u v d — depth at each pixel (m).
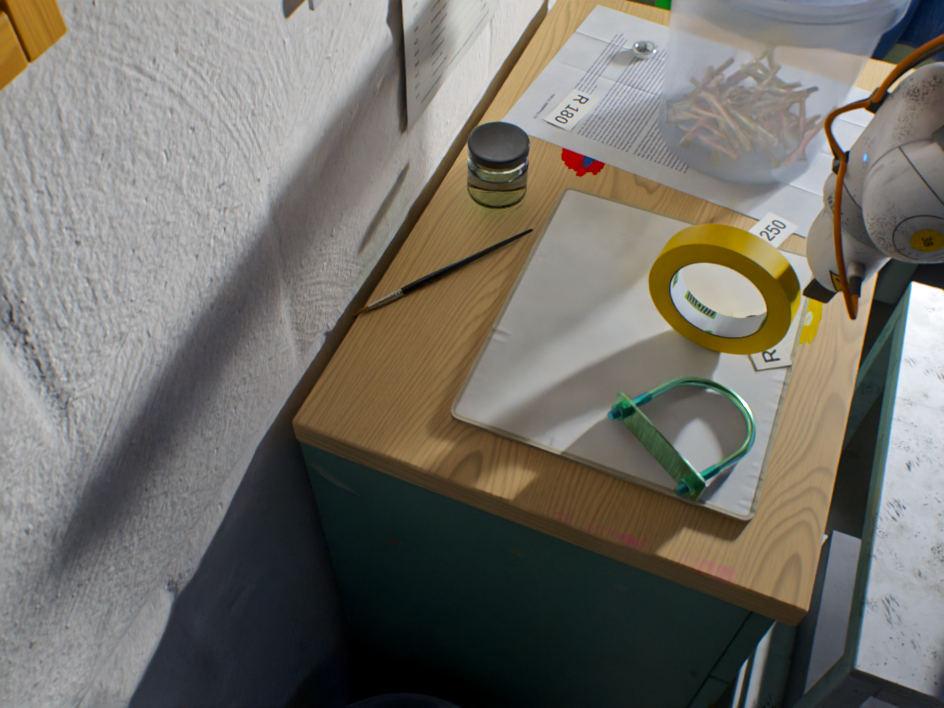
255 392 0.677
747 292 0.800
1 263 0.397
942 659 0.704
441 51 0.799
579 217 0.851
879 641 0.711
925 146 0.519
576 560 0.720
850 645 0.733
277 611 0.881
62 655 0.543
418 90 0.778
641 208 0.859
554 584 0.770
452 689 1.113
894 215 0.529
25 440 0.450
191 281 0.550
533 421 0.720
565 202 0.862
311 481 0.804
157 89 0.462
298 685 1.017
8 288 0.408
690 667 0.790
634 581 0.709
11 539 0.464
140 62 0.442
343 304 0.795
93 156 0.432
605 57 0.999
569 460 0.703
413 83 0.762
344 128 0.680
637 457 0.702
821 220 0.649
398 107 0.762
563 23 1.036
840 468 1.623
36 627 0.509
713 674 0.789
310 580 0.941
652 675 0.837
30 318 0.428
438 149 0.889
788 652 1.206
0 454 0.437
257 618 0.842
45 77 0.390
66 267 0.442
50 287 0.435
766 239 0.837
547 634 0.860
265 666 0.899
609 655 0.840
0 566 0.463
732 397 0.728
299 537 0.868
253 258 0.608
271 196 0.609
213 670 0.779
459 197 0.870
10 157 0.385
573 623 0.817
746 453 0.694
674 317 0.756
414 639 1.024
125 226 0.472
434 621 0.954
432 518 0.764
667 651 0.784
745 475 0.694
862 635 0.714
